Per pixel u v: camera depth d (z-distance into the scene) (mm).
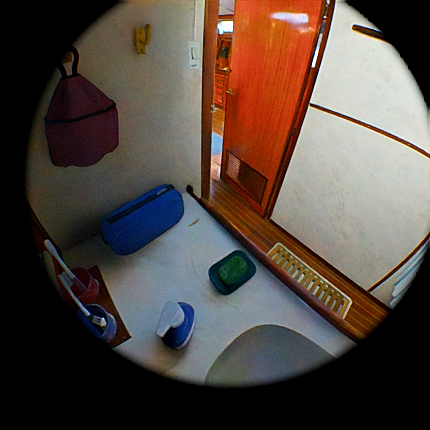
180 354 307
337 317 360
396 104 732
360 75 799
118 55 326
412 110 686
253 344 420
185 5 356
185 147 572
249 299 409
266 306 399
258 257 486
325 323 372
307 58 930
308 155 1171
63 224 403
